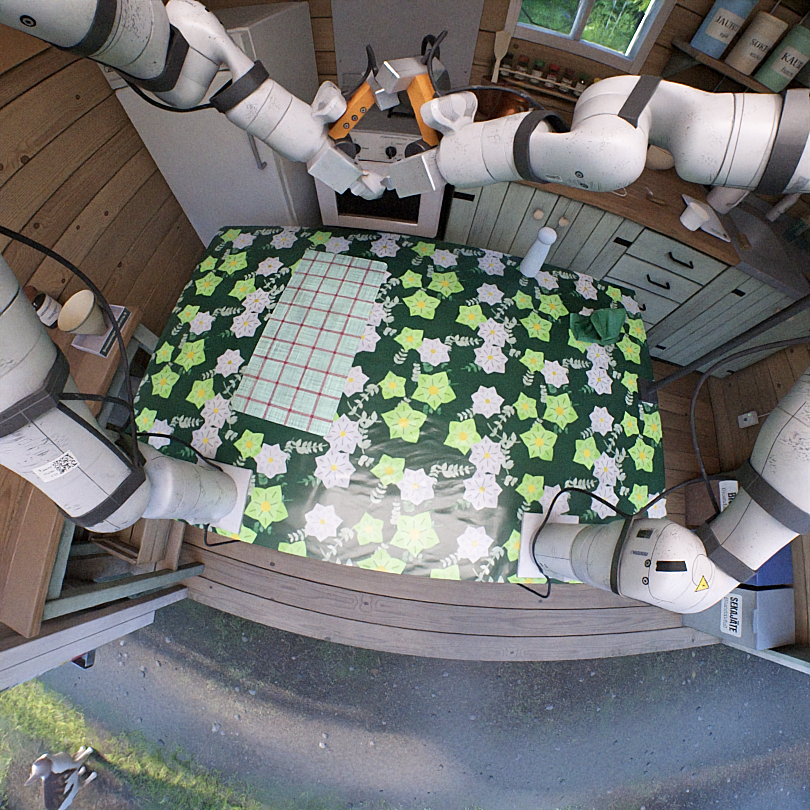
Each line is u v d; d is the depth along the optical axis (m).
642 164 0.179
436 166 0.305
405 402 0.614
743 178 0.142
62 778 0.599
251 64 0.219
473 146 0.260
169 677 0.945
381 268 0.722
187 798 0.748
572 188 0.764
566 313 0.713
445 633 1.111
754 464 0.197
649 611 1.137
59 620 0.573
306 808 0.790
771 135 0.112
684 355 1.383
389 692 1.012
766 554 0.178
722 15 0.421
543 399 0.632
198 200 1.004
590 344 0.688
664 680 1.011
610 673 1.039
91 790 0.690
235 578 1.135
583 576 0.355
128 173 0.780
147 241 0.977
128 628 0.732
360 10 0.703
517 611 1.148
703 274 0.892
